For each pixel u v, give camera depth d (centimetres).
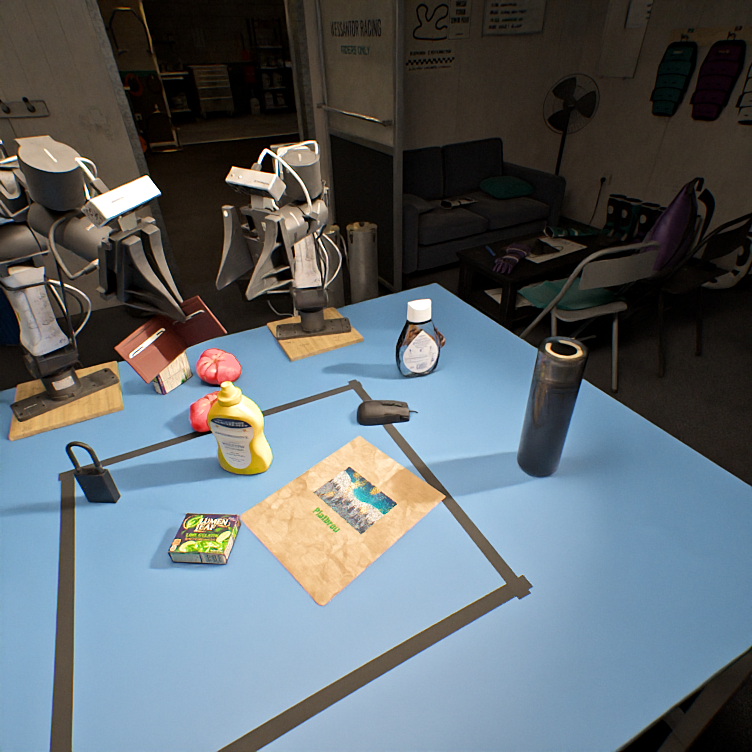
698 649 63.1
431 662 62.1
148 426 101.2
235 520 77.5
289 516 81.0
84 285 323.2
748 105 317.4
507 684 59.9
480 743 55.3
